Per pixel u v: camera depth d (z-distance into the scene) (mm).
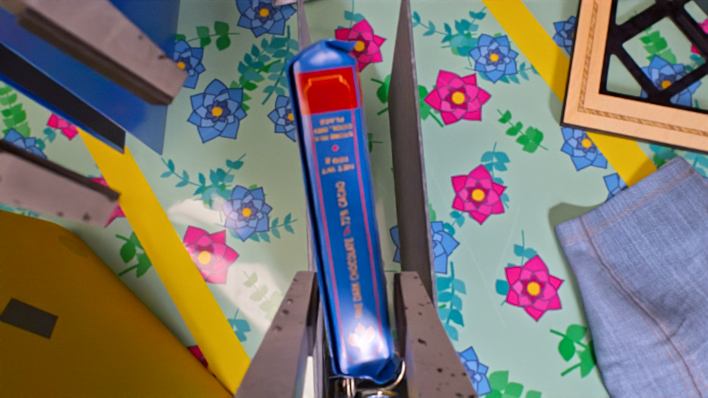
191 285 489
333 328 160
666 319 444
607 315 443
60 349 305
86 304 386
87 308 382
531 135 512
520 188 501
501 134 513
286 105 527
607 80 516
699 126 488
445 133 515
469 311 477
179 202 508
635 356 436
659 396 435
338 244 151
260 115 526
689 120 490
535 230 491
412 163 339
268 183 510
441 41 538
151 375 371
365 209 151
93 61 101
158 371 386
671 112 492
